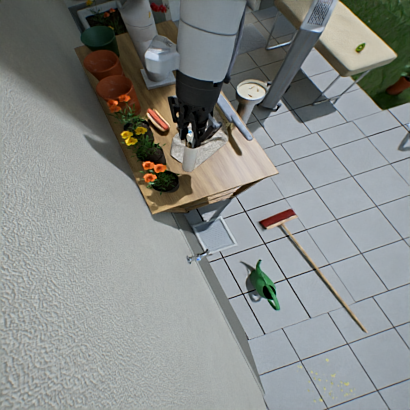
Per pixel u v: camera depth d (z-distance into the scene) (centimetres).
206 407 30.5
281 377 108.4
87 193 30.4
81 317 17.9
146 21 42.3
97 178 36.6
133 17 41.0
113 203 37.5
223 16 14.8
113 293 23.8
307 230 127.6
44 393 12.5
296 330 113.7
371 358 108.5
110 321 21.0
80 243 23.0
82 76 68.3
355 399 104.3
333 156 139.6
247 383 62.0
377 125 144.0
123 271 28.5
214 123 26.9
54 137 29.8
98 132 52.0
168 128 55.3
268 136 146.3
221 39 16.5
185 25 16.0
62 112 37.2
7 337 12.2
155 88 61.7
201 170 53.8
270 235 128.0
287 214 124.1
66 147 31.7
